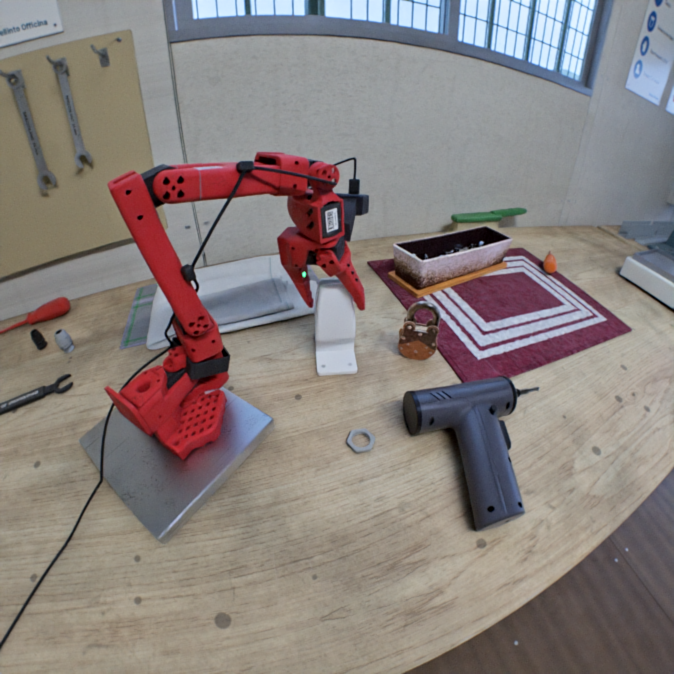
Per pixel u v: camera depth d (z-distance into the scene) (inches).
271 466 12.10
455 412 12.17
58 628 6.40
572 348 16.76
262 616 7.73
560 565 8.14
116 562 8.52
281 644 7.07
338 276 13.58
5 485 10.00
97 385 15.18
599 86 24.18
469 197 29.48
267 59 17.22
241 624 7.48
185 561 8.94
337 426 13.59
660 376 14.62
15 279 19.54
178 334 11.73
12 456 11.19
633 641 22.91
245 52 16.49
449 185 27.98
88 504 9.47
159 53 14.72
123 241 21.82
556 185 31.70
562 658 23.65
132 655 6.28
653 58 22.77
